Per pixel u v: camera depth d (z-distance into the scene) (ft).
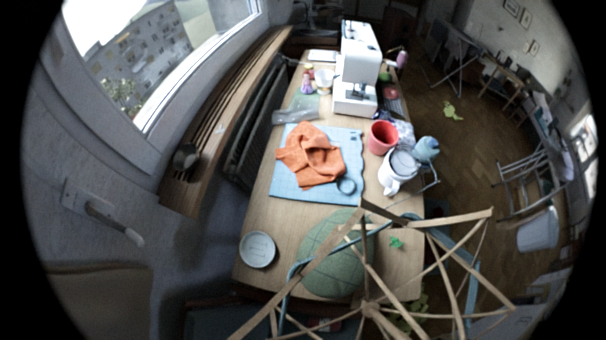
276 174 1.856
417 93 6.206
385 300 1.177
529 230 2.113
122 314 0.340
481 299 2.081
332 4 6.241
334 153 1.946
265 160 2.002
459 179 4.185
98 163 0.580
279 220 1.649
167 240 1.290
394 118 2.270
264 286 1.312
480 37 4.553
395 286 1.239
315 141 1.881
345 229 0.600
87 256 0.331
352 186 1.756
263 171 1.930
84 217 0.381
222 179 2.406
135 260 0.821
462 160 4.516
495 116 5.718
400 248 1.433
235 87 1.945
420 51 8.620
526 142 4.787
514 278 1.875
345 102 2.092
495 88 5.348
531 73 3.500
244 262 1.429
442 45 7.092
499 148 4.679
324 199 1.699
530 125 4.485
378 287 1.258
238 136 2.406
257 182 1.864
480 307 1.934
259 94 2.871
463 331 0.196
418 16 9.042
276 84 3.023
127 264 0.670
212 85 1.936
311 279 1.093
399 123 2.180
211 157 1.433
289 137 2.059
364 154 1.996
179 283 1.336
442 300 2.503
